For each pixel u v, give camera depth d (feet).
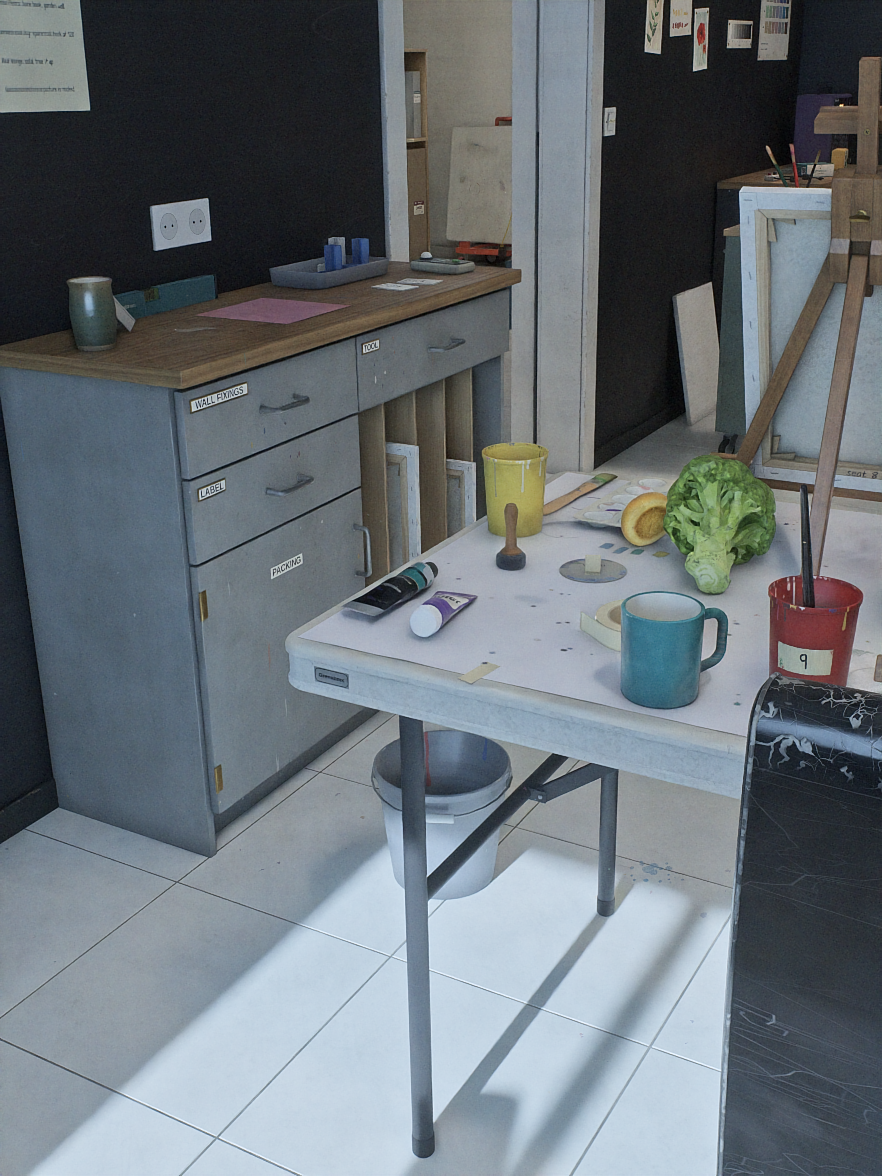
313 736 8.611
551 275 14.445
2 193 7.388
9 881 7.773
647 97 15.011
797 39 19.465
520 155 14.289
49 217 7.710
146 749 7.931
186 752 7.765
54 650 8.057
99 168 7.985
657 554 5.681
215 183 8.912
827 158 18.967
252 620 7.819
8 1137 5.910
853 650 4.731
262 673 7.997
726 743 4.122
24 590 8.022
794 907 2.948
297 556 8.111
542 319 14.666
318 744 9.078
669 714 4.293
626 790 8.621
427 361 9.084
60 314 7.907
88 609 7.787
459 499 10.054
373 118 10.392
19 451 7.645
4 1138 5.904
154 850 8.054
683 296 16.820
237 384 7.332
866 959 2.900
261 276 9.504
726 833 8.124
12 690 8.072
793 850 2.881
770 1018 3.144
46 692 8.223
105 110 7.950
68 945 7.197
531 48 13.849
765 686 2.824
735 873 3.019
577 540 5.865
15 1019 6.643
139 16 8.063
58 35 7.536
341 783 8.766
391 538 9.471
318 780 8.808
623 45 14.218
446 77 30.375
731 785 4.157
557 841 8.071
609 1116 5.966
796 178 14.549
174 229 8.595
